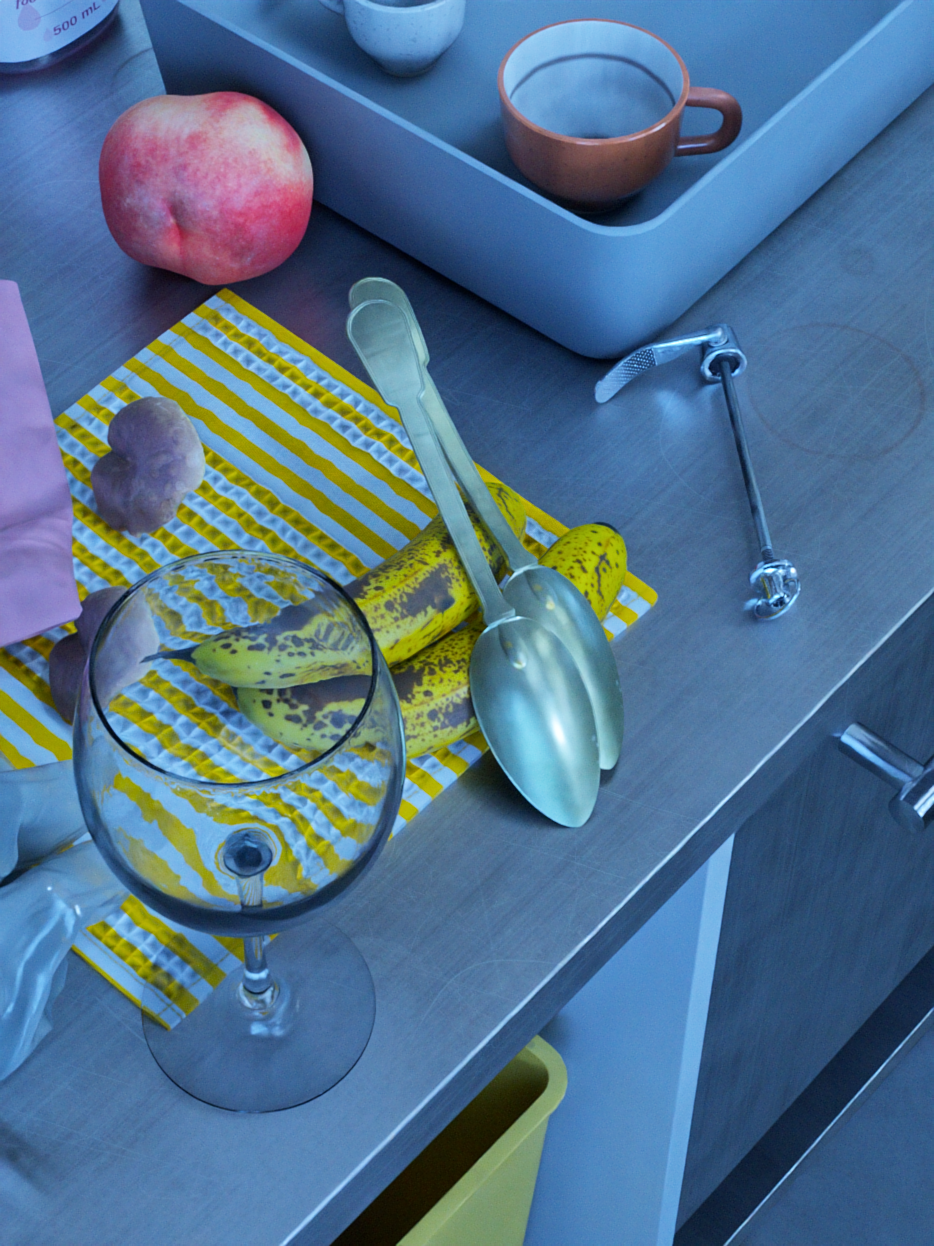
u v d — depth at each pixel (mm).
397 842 941
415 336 985
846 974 1521
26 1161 861
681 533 1032
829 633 1000
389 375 956
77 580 1015
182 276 1126
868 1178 1823
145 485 1007
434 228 1096
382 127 1066
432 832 943
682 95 1101
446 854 937
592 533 991
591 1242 1526
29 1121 871
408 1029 892
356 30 1176
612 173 1098
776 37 1220
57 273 1128
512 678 933
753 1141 1575
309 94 1087
